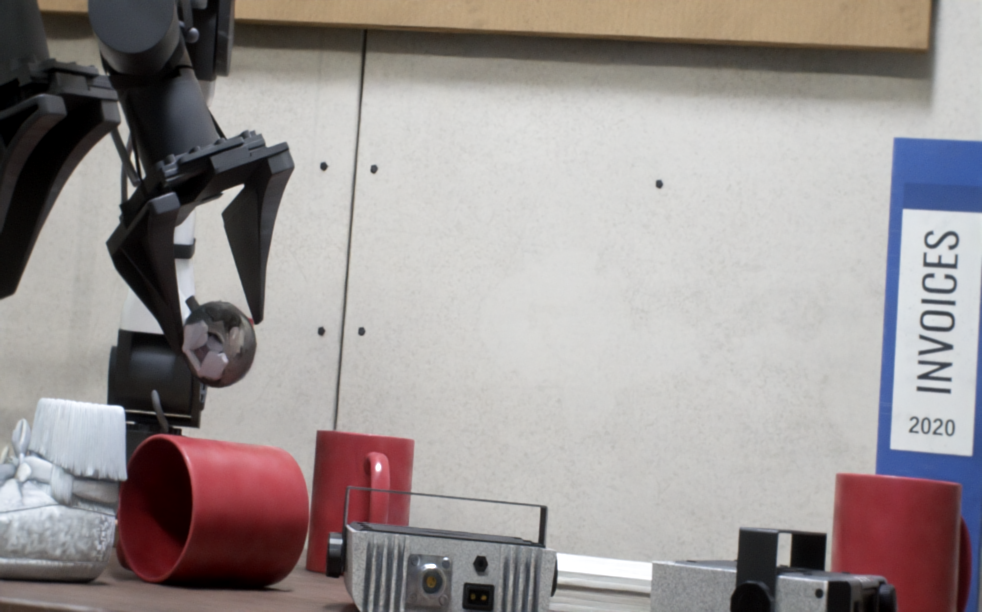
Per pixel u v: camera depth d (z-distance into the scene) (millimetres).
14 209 1014
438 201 1720
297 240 1747
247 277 1222
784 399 1636
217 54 1427
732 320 1652
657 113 1685
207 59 1424
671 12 1660
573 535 1664
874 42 1619
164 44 1109
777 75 1665
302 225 1748
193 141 1156
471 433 1692
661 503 1650
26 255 1011
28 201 1010
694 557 1639
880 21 1620
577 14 1678
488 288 1702
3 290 1017
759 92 1667
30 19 983
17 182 1013
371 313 1724
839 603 896
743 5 1647
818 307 1637
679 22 1658
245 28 1779
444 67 1732
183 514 1113
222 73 1444
